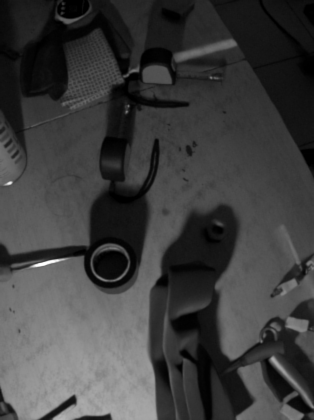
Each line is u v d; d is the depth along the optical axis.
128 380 0.622
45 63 0.781
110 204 0.714
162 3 0.860
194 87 0.785
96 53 0.783
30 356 0.637
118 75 0.768
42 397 0.616
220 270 0.673
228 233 0.692
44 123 0.770
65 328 0.650
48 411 0.609
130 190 0.721
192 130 0.755
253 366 0.623
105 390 0.618
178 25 0.837
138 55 0.814
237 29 1.930
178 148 0.744
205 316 0.650
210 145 0.745
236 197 0.712
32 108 0.781
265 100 0.773
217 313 0.651
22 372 0.629
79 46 0.792
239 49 0.813
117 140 0.682
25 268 0.668
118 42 0.805
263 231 0.692
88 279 0.675
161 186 0.722
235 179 0.723
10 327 0.652
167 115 0.767
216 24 0.836
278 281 0.664
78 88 0.771
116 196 0.716
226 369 0.610
